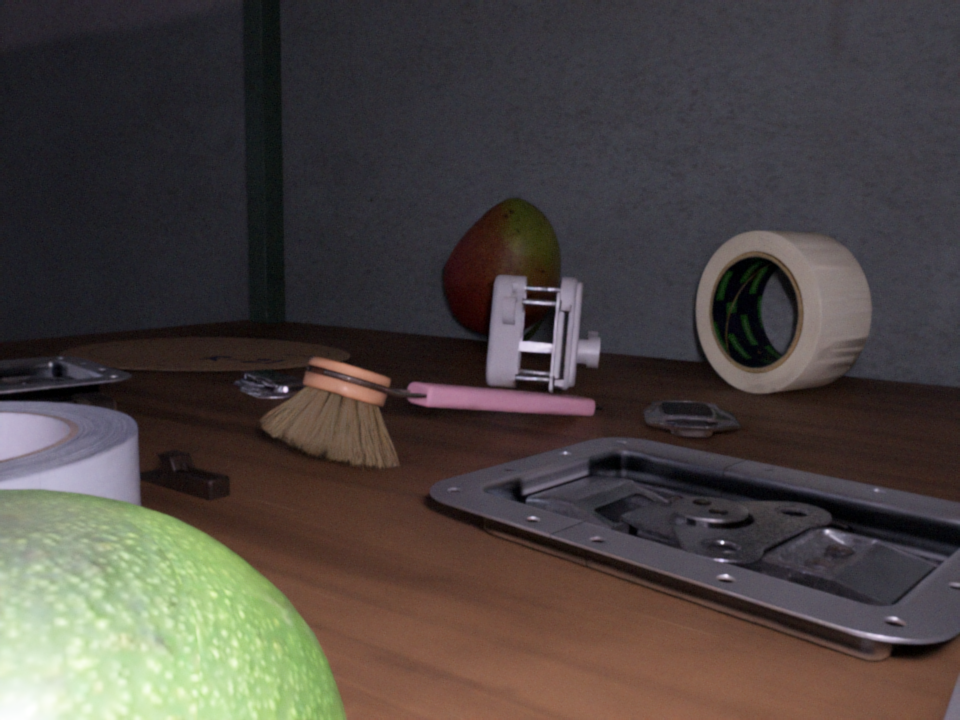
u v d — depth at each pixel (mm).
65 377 589
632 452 371
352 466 402
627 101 791
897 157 667
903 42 657
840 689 208
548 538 288
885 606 215
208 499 347
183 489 357
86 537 86
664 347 793
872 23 668
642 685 209
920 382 673
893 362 683
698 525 286
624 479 342
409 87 933
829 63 689
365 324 1004
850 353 579
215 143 1125
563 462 348
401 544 302
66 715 71
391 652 224
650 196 787
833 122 691
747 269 628
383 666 216
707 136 751
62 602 77
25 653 72
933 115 650
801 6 697
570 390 606
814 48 694
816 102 697
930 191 656
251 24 978
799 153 708
